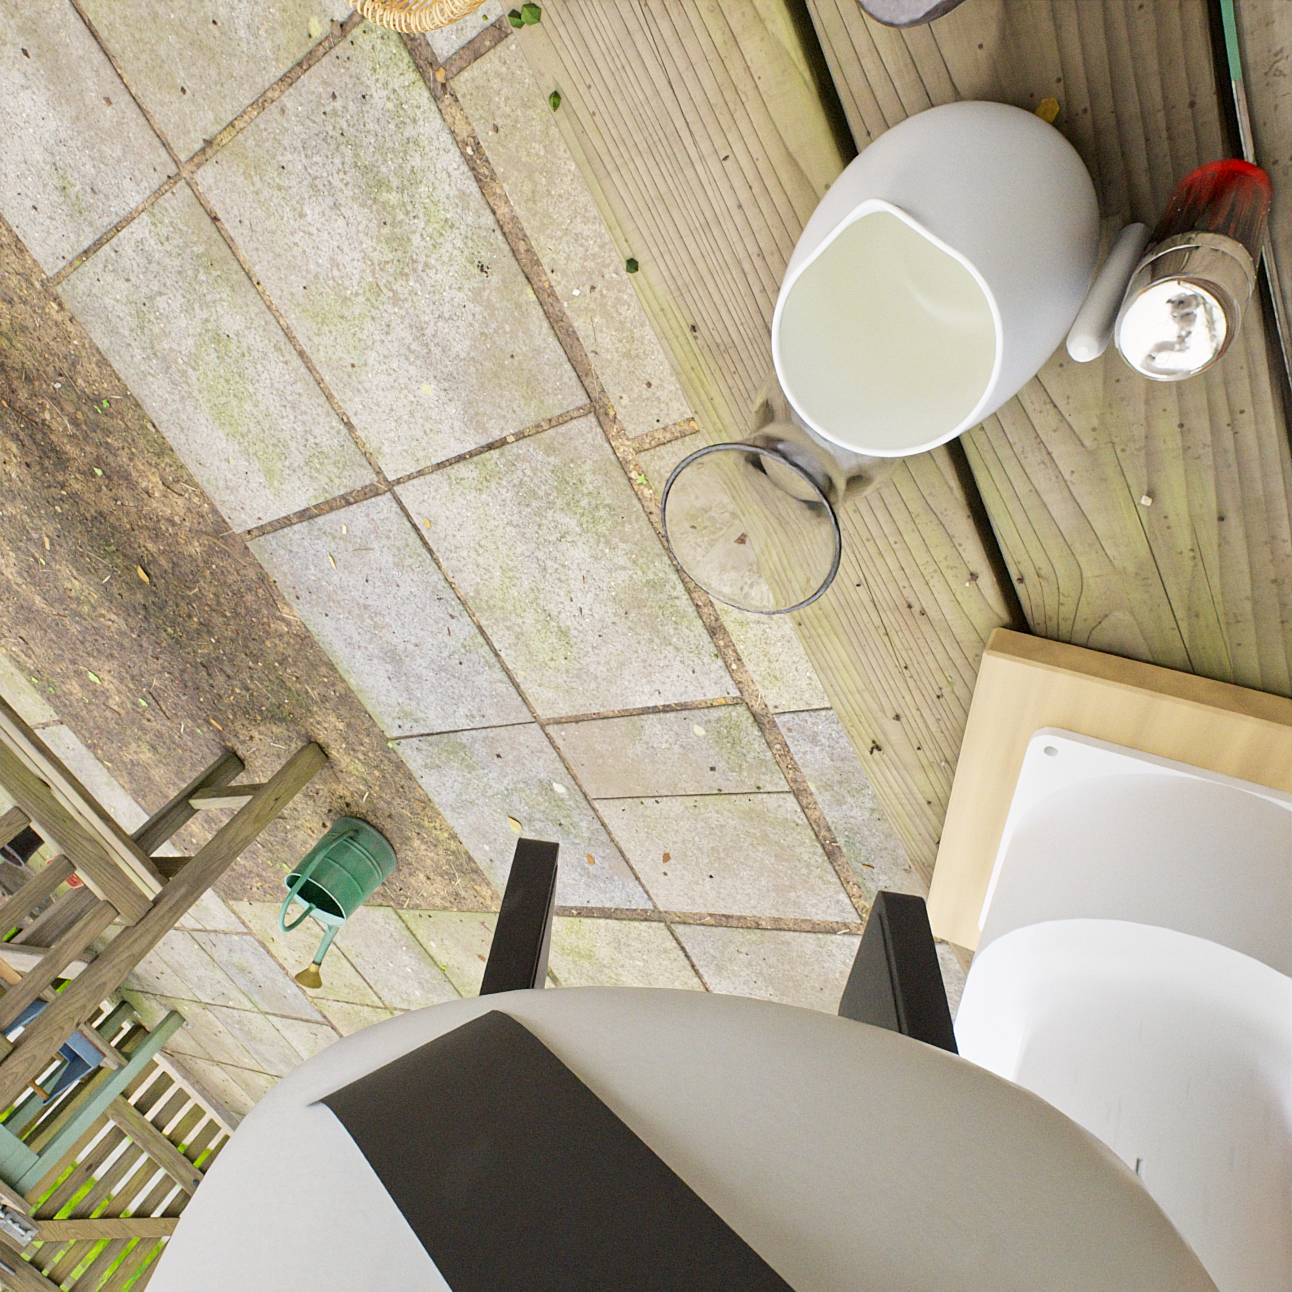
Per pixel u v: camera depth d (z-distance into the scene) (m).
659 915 2.145
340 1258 0.056
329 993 3.383
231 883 3.207
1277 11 0.259
